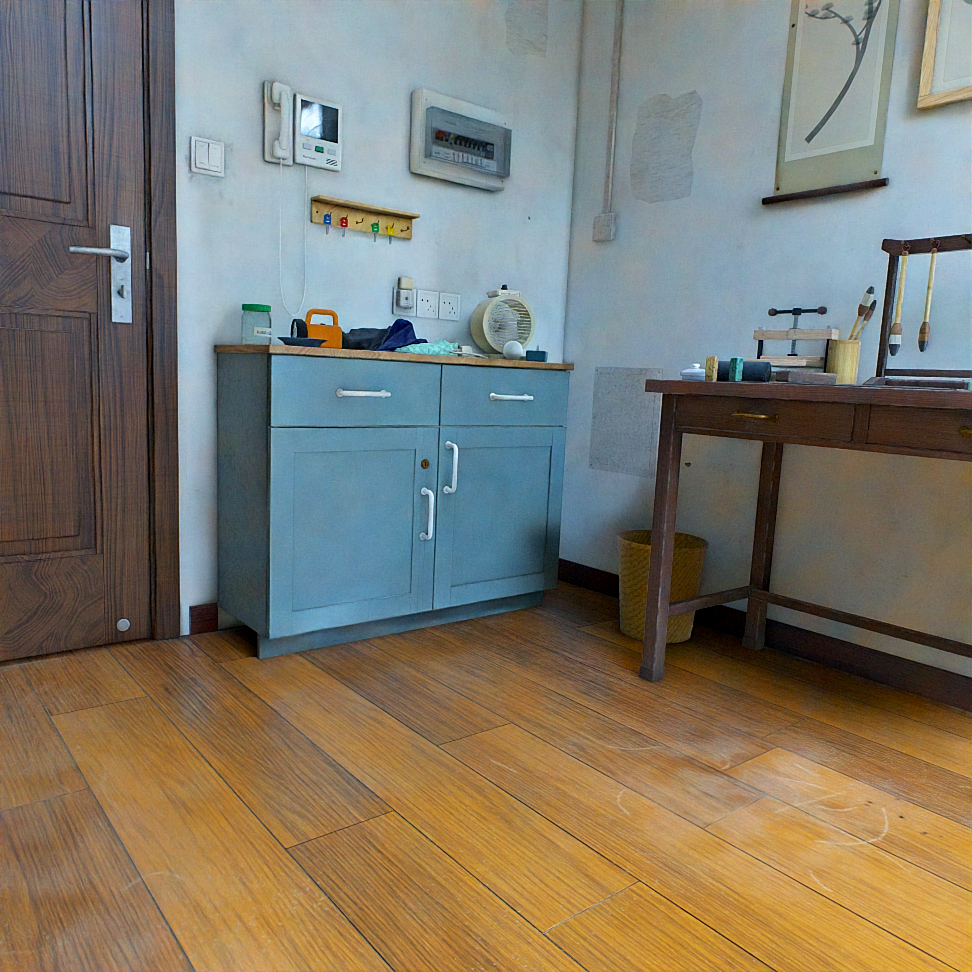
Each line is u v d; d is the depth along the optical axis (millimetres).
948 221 1918
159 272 2032
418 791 1443
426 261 2539
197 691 1839
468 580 2383
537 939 1075
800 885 1218
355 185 2350
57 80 1852
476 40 2540
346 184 2332
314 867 1208
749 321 2350
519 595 2605
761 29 2270
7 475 1901
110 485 2044
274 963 1010
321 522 2047
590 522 2899
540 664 2115
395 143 2413
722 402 1823
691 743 1687
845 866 1273
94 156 1918
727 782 1527
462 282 2637
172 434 2108
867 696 1996
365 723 1712
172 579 2162
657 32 2552
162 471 2106
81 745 1557
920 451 1495
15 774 1437
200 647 2127
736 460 2410
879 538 2087
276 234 2223
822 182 2152
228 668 1988
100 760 1502
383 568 2186
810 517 2234
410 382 2151
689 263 2504
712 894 1187
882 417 1544
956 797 1510
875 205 2050
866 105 2050
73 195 1912
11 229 1834
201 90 2047
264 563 1991
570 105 2820
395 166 2424
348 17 2265
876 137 2036
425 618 2377
